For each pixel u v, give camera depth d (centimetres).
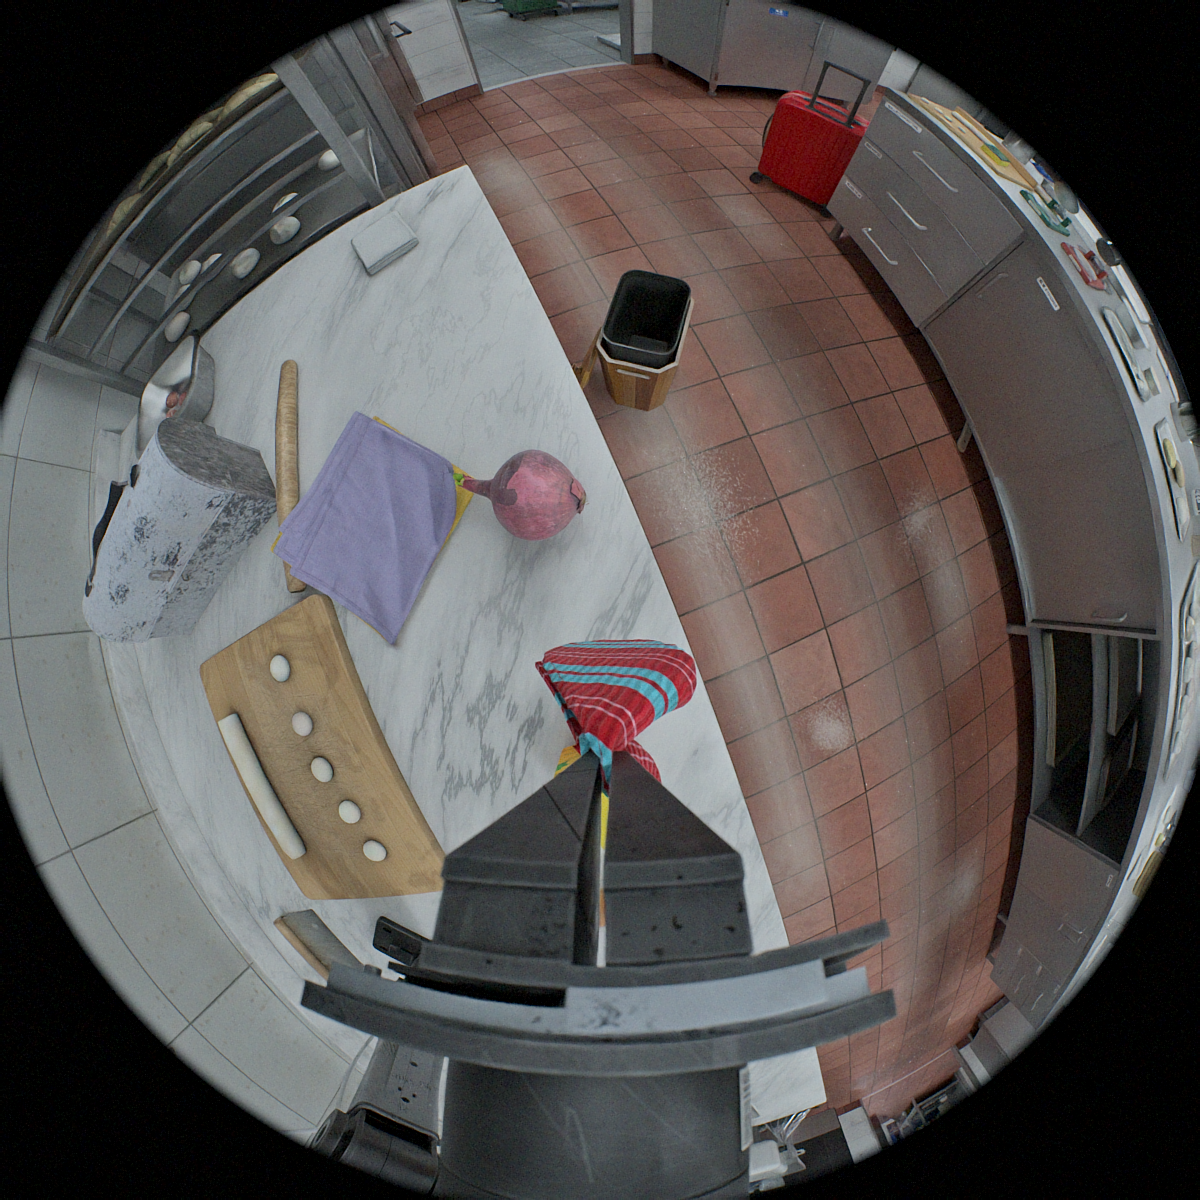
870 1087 119.0
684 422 121.2
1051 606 87.7
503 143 122.1
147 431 36.3
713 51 77.1
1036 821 94.0
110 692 35.2
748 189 117.6
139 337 44.4
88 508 35.3
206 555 34.3
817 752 120.8
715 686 122.1
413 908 39.8
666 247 120.0
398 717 39.2
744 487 120.7
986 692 116.6
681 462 121.5
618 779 12.0
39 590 22.6
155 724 41.8
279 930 38.8
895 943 119.3
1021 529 94.9
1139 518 41.8
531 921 6.0
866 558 118.9
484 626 38.6
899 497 117.9
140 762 36.0
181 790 41.9
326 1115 19.0
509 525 32.5
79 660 29.8
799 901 121.5
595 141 120.1
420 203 38.4
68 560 29.9
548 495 31.3
